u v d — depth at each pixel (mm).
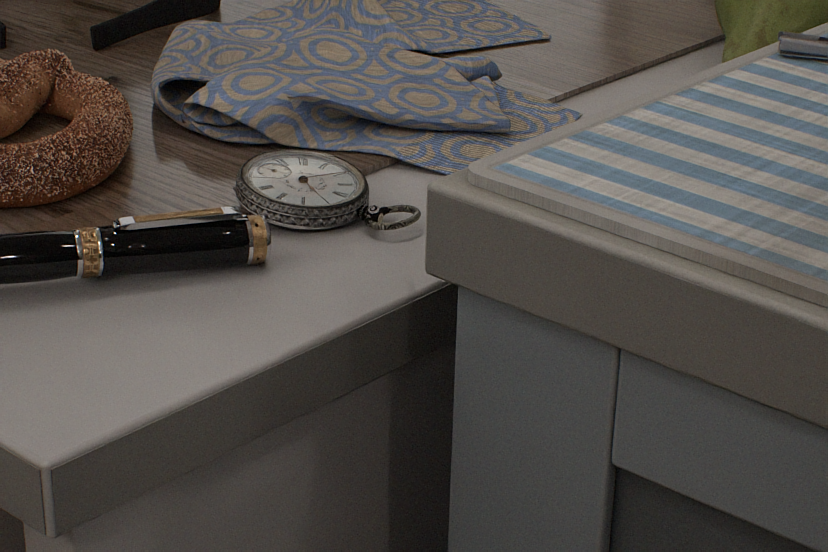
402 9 857
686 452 505
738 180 533
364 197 634
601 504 533
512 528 561
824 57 641
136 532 530
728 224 502
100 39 796
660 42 828
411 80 722
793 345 464
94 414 506
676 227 499
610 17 863
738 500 497
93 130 648
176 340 549
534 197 519
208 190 651
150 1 871
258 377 536
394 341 581
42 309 566
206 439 526
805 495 481
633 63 798
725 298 474
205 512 552
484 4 867
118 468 501
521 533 559
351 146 688
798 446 478
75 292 578
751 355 474
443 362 624
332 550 608
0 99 687
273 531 580
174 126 711
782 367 468
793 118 585
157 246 579
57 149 632
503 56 802
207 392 522
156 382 524
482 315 542
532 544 558
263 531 576
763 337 469
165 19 818
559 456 538
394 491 625
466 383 556
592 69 788
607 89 774
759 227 501
